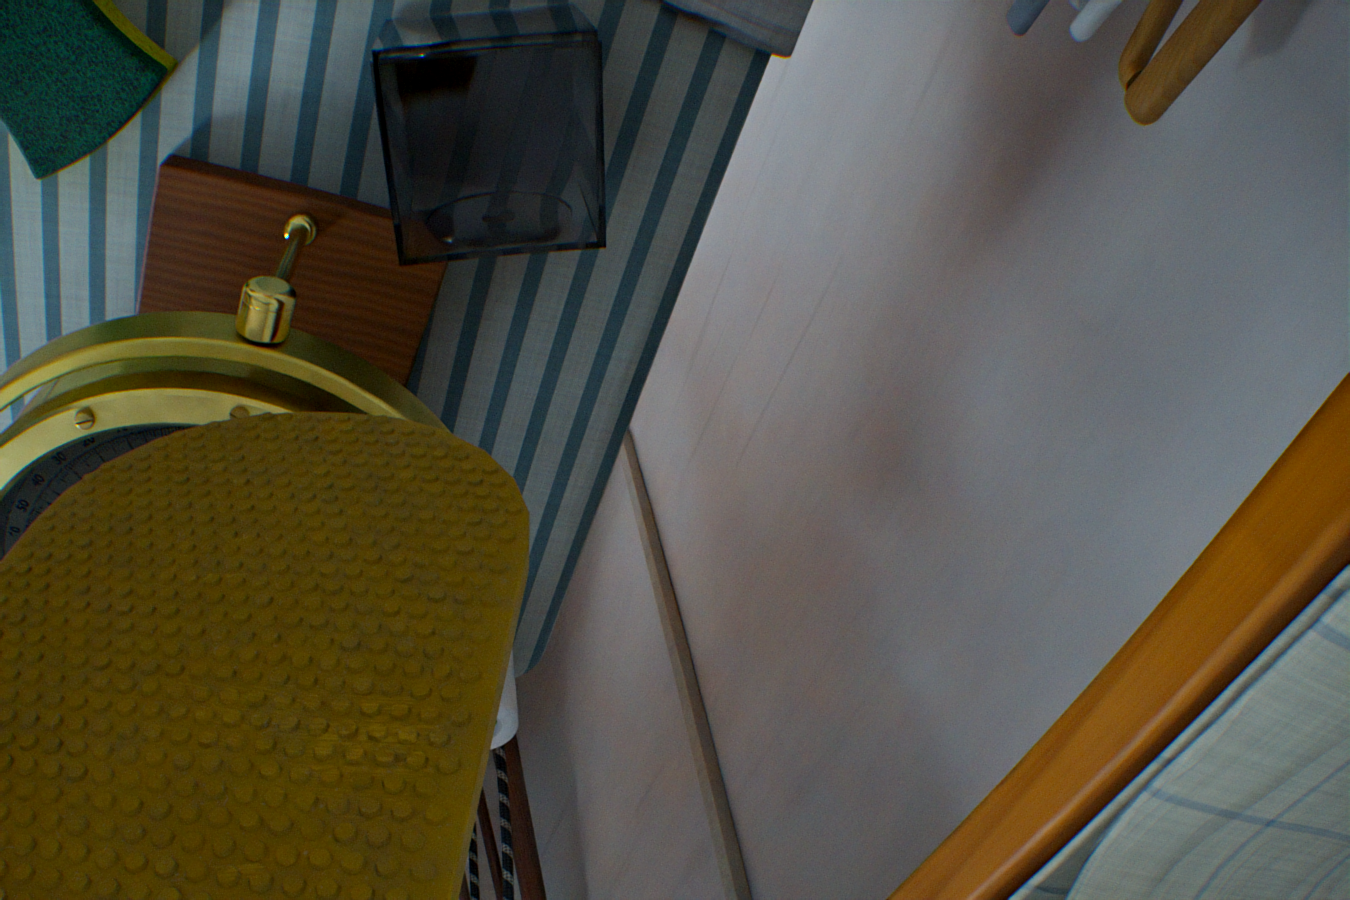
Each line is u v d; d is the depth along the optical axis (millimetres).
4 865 106
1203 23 255
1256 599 141
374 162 352
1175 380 338
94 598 143
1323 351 270
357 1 300
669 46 325
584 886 1052
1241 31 299
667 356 968
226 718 124
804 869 602
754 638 710
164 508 161
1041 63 413
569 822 1137
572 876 1101
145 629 137
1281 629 143
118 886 105
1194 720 161
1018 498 435
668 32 320
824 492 626
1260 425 297
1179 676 157
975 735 454
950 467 491
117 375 278
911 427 529
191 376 279
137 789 116
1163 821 175
